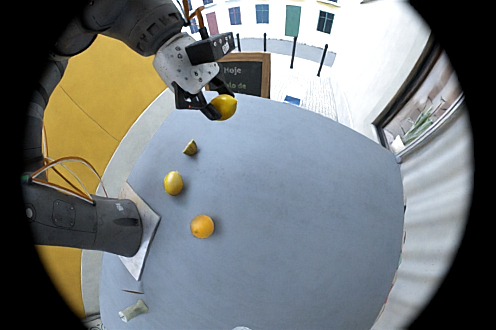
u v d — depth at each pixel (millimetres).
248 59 588
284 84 1895
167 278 226
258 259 258
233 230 297
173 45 103
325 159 362
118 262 223
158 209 330
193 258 263
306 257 245
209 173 373
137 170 406
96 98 451
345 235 251
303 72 2170
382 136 553
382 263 166
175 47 107
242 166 375
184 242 284
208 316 171
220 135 434
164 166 400
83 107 352
